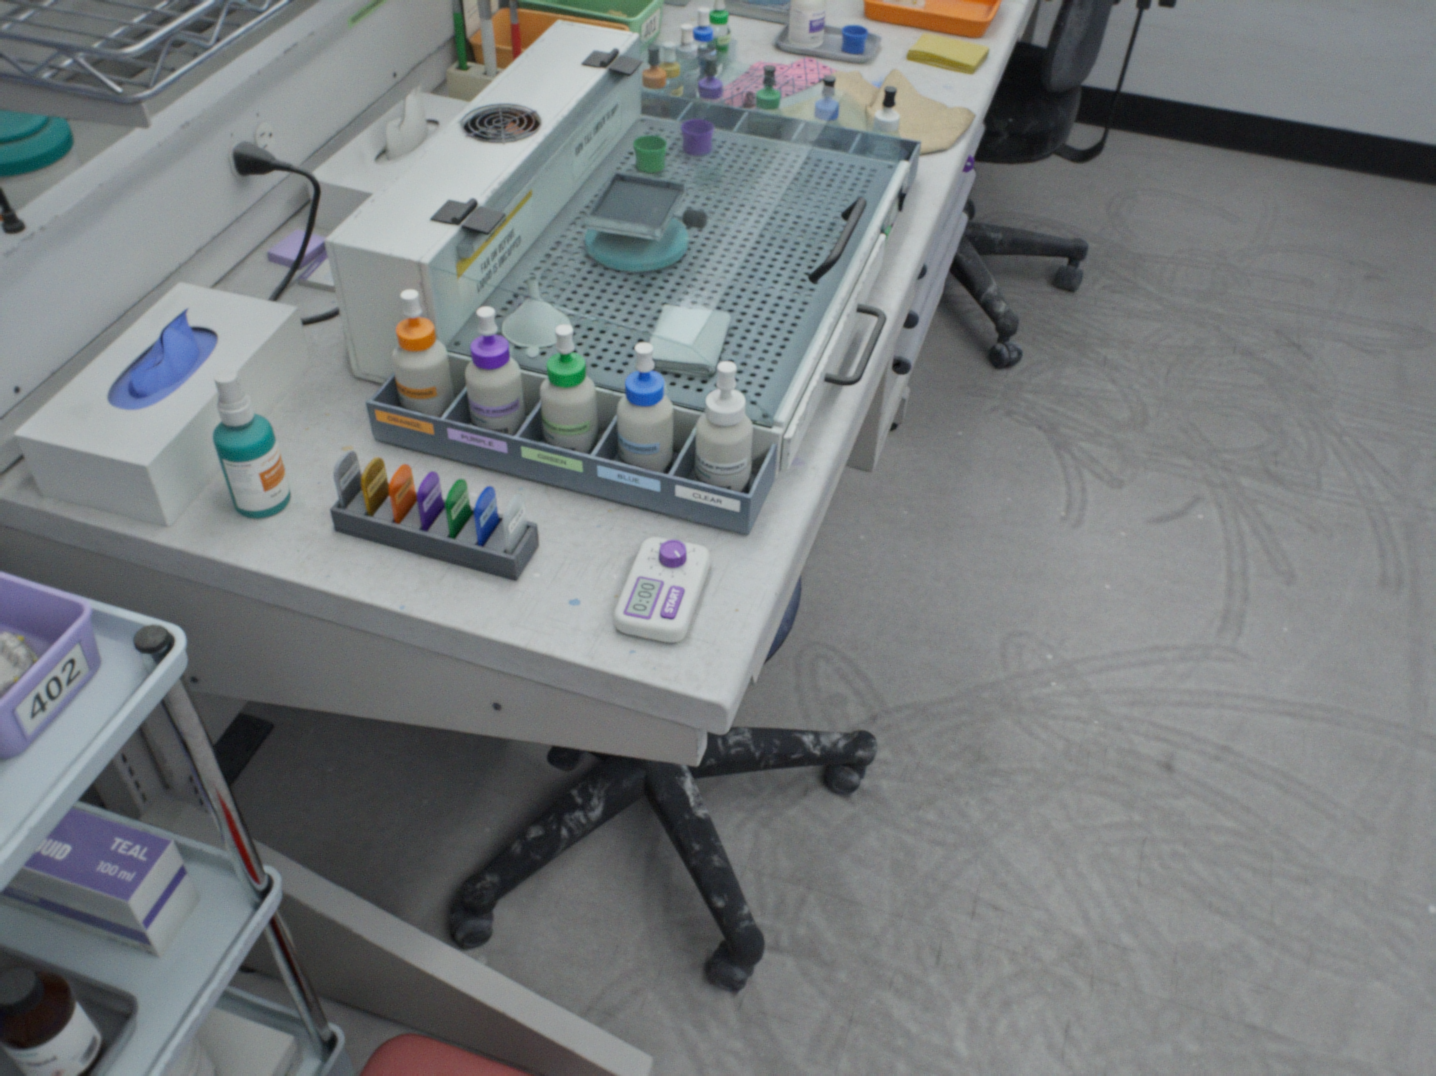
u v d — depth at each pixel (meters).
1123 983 1.703
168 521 1.070
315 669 1.117
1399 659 2.124
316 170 1.381
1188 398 2.609
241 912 1.196
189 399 1.086
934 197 1.497
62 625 0.958
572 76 1.357
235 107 1.262
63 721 0.929
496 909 1.753
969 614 2.168
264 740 1.942
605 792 1.731
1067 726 2.005
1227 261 2.984
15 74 0.790
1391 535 2.337
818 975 1.698
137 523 1.075
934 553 2.269
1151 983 1.704
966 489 2.392
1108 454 2.476
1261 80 3.238
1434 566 2.283
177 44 1.811
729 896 1.650
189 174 1.223
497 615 1.013
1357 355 2.733
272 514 1.084
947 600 2.189
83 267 1.121
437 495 1.047
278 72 1.313
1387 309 2.861
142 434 1.053
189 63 0.807
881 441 1.888
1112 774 1.942
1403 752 1.988
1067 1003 1.681
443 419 1.109
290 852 1.807
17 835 0.833
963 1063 1.620
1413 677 2.097
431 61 1.619
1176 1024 1.665
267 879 1.184
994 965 1.716
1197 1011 1.678
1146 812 1.896
